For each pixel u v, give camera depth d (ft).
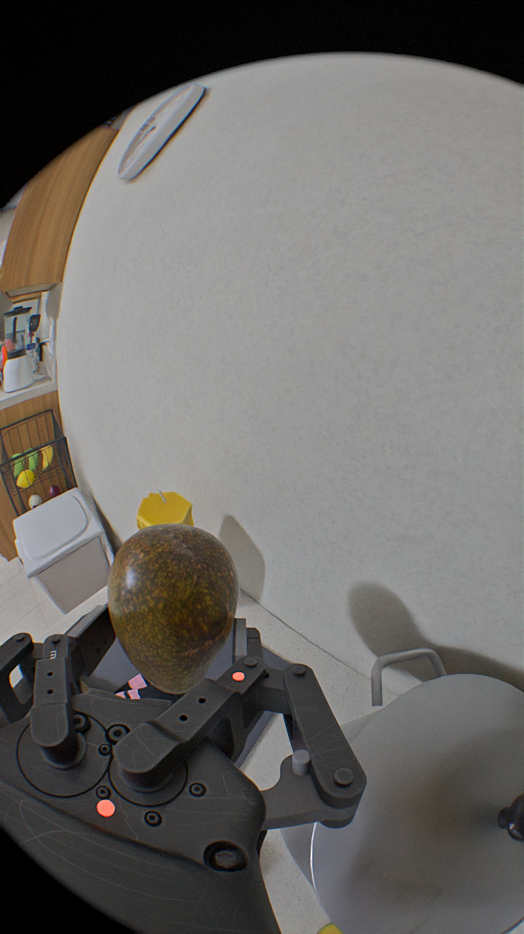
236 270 0.515
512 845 0.191
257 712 0.273
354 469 0.657
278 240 0.434
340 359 0.543
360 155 0.233
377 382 0.534
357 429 0.605
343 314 0.488
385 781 0.325
